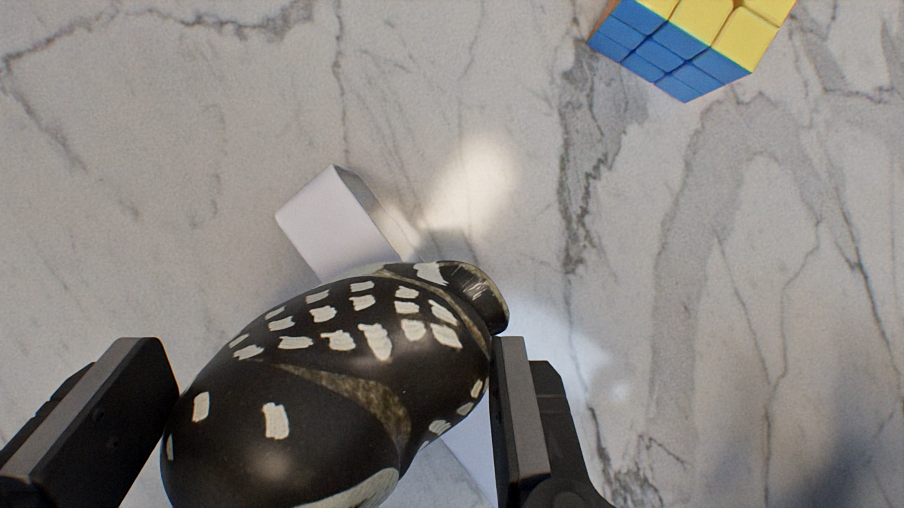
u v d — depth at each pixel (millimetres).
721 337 257
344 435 100
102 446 94
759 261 253
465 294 123
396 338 109
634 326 257
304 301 120
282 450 95
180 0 239
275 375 102
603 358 259
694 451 265
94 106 244
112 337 257
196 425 98
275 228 251
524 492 81
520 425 88
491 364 107
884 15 239
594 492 76
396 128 245
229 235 251
